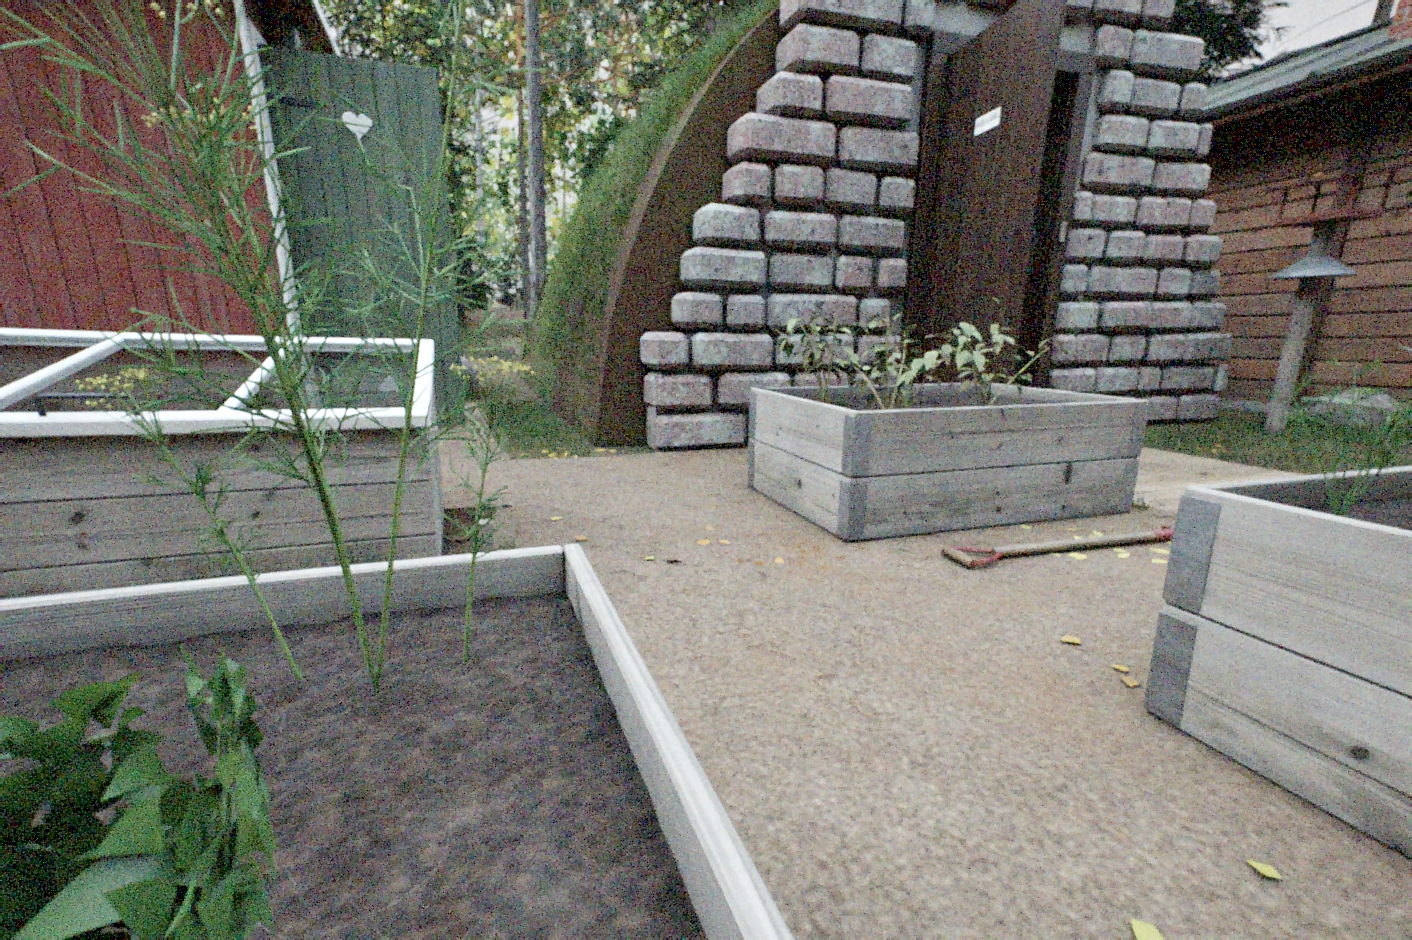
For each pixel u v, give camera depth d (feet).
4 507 4.681
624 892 1.239
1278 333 17.924
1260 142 18.159
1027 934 2.583
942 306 12.377
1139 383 15.464
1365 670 3.115
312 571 2.311
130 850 0.438
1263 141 18.098
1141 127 13.735
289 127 12.346
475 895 1.232
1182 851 3.017
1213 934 2.633
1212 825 3.180
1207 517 3.651
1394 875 2.976
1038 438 7.641
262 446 5.068
